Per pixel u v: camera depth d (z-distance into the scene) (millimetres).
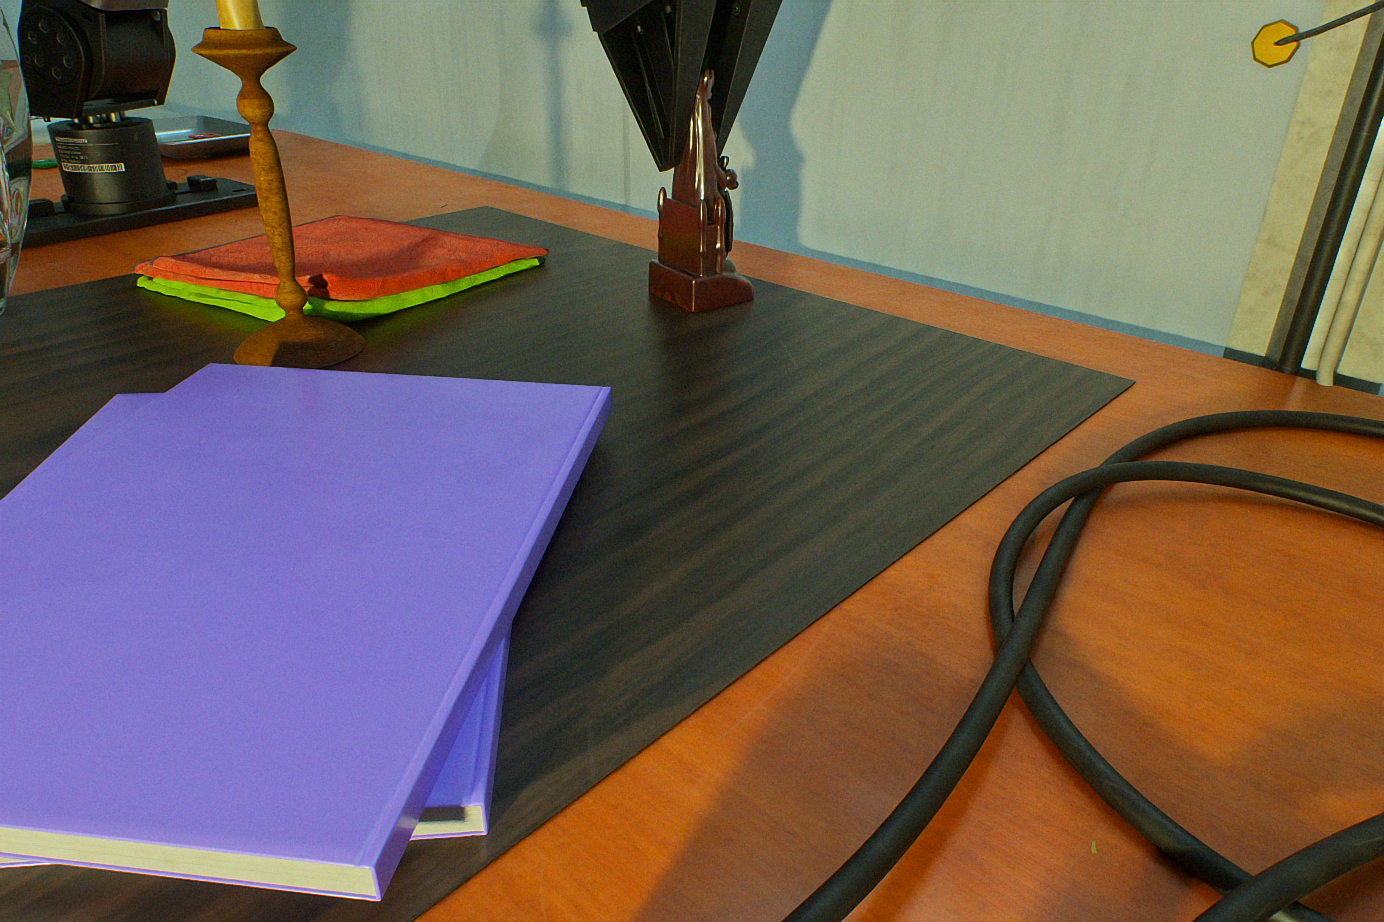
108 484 303
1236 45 452
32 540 274
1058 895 196
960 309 531
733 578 294
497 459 322
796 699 248
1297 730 240
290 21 1035
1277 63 441
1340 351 462
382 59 939
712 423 393
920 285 570
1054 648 268
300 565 264
